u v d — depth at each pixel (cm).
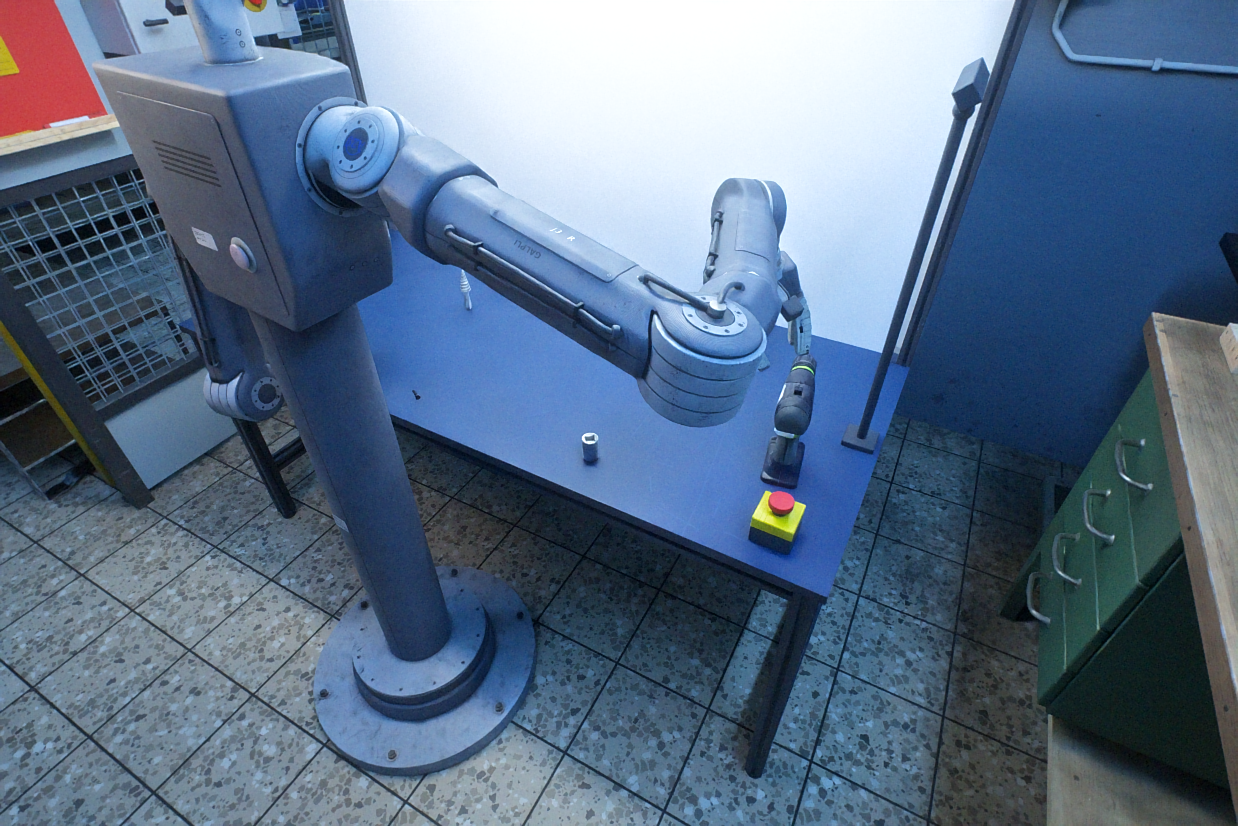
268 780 141.0
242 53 76.0
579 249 60.4
